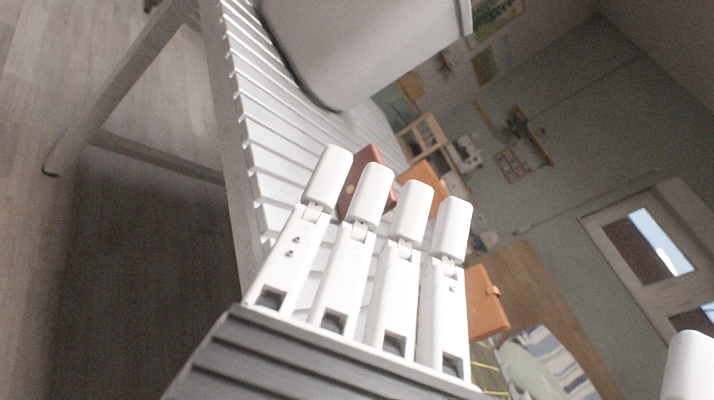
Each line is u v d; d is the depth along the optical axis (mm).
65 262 818
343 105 625
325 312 97
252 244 325
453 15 495
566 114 3293
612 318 2728
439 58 3234
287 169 388
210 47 479
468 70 3515
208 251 1195
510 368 1397
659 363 2513
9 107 888
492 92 3786
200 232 1207
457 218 136
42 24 1097
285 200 351
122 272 916
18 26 1024
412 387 72
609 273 2808
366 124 844
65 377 713
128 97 1244
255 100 411
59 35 1130
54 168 866
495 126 3671
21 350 679
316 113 574
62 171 882
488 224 3463
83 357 755
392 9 472
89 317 802
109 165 1043
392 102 2999
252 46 485
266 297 94
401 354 96
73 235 862
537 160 3343
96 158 1019
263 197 324
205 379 55
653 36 2822
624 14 3011
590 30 3353
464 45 3189
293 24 537
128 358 826
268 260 99
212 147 1504
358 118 805
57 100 1009
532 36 3374
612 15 3182
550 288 2987
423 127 4170
